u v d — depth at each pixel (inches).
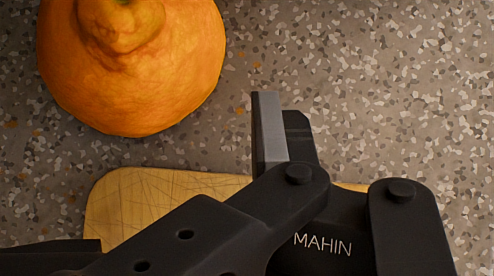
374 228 3.98
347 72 10.23
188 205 3.86
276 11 10.35
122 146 10.21
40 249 3.91
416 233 3.93
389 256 3.73
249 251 3.79
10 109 10.31
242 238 3.67
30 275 3.64
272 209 4.16
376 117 10.15
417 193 4.33
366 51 10.25
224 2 10.39
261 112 5.53
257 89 10.24
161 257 3.42
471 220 9.96
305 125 5.65
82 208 10.13
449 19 10.27
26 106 10.31
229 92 10.25
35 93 10.33
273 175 4.54
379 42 10.26
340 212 4.47
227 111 10.22
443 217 9.98
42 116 10.29
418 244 3.83
